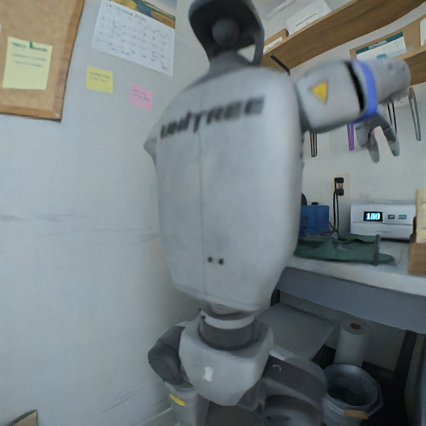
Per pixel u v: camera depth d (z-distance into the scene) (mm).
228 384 211
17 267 381
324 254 365
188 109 225
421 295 214
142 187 584
